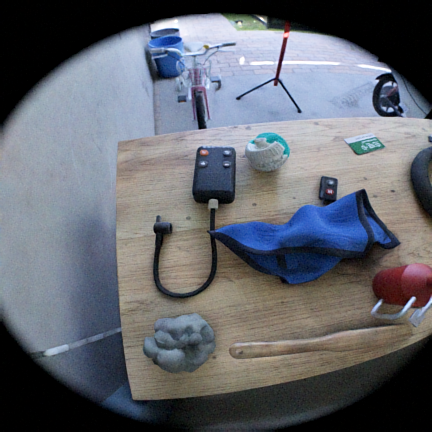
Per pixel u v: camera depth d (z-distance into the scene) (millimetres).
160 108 1691
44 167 366
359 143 442
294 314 313
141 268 342
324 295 323
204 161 365
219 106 1691
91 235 498
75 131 489
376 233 349
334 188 386
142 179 408
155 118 1642
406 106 1196
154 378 278
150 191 398
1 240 251
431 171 418
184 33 2329
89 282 447
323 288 328
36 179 341
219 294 326
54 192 388
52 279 338
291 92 1772
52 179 386
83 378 327
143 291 328
